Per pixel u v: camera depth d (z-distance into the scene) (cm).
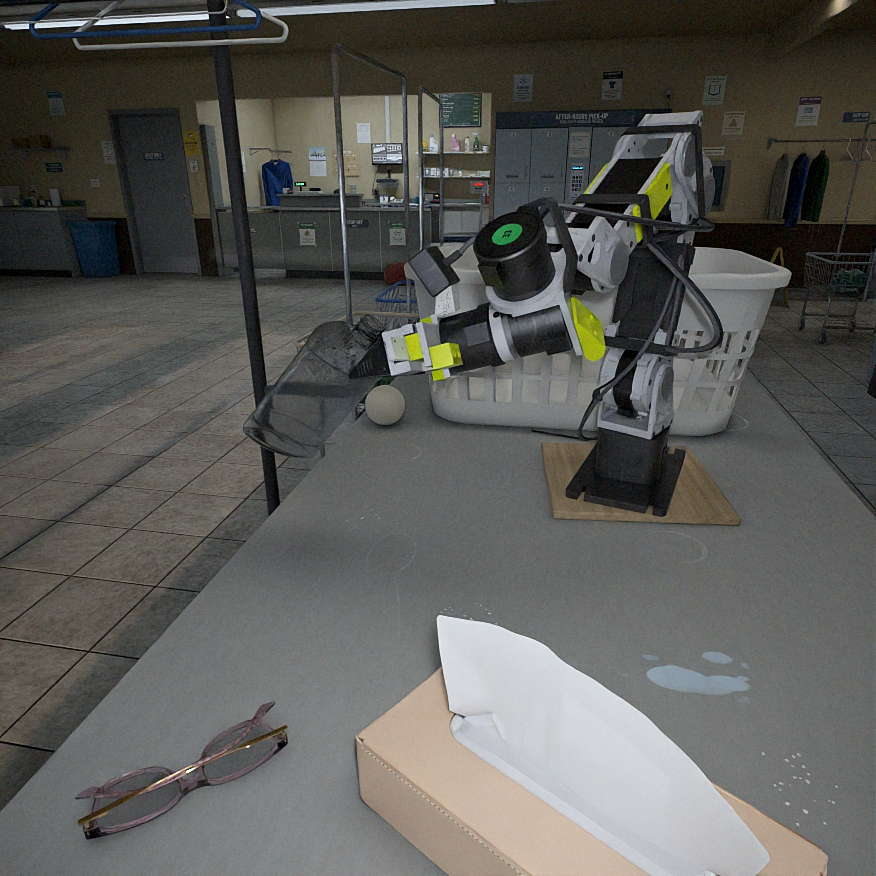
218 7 120.0
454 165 995.7
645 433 82.0
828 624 61.3
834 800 44.0
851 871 39.5
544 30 661.2
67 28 646.0
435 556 72.6
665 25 641.1
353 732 49.5
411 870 39.6
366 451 100.6
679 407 102.8
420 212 320.6
